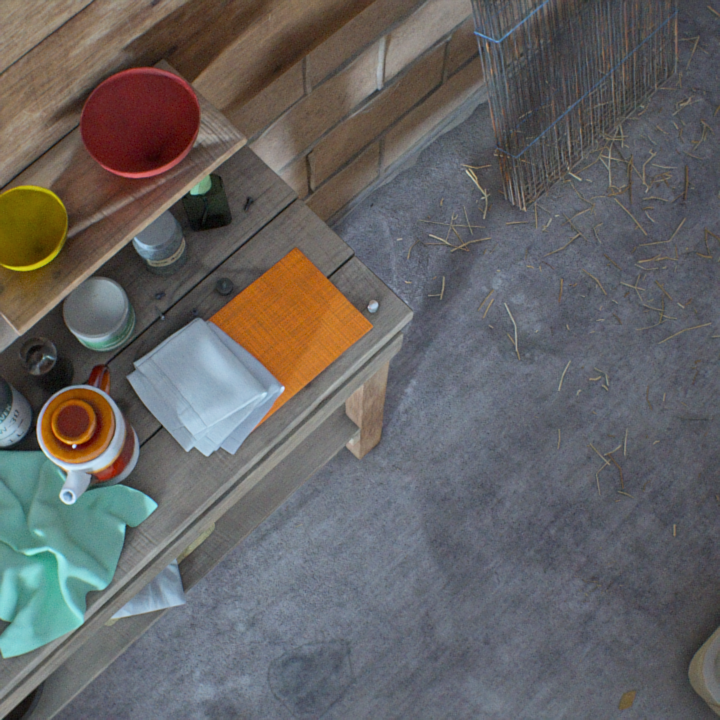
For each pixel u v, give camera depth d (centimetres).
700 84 274.6
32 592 150.8
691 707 228.6
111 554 154.4
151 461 158.9
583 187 265.2
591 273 258.5
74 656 202.2
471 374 250.8
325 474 243.7
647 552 238.8
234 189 171.9
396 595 235.9
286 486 212.5
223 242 169.2
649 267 259.1
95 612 155.7
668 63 272.6
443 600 235.6
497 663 231.6
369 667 231.2
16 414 151.4
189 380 159.9
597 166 266.9
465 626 233.9
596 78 249.7
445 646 232.6
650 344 253.3
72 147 137.3
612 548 239.1
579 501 242.2
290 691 229.5
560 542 239.5
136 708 228.0
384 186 264.7
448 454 245.2
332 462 244.5
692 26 280.1
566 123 270.5
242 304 165.9
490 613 234.8
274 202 171.2
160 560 159.2
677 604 235.4
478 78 260.4
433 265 258.7
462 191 264.5
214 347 160.8
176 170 136.4
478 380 250.4
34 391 161.8
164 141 137.9
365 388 189.5
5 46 115.5
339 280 167.4
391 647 232.5
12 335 179.9
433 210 262.9
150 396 160.3
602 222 262.4
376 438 239.0
